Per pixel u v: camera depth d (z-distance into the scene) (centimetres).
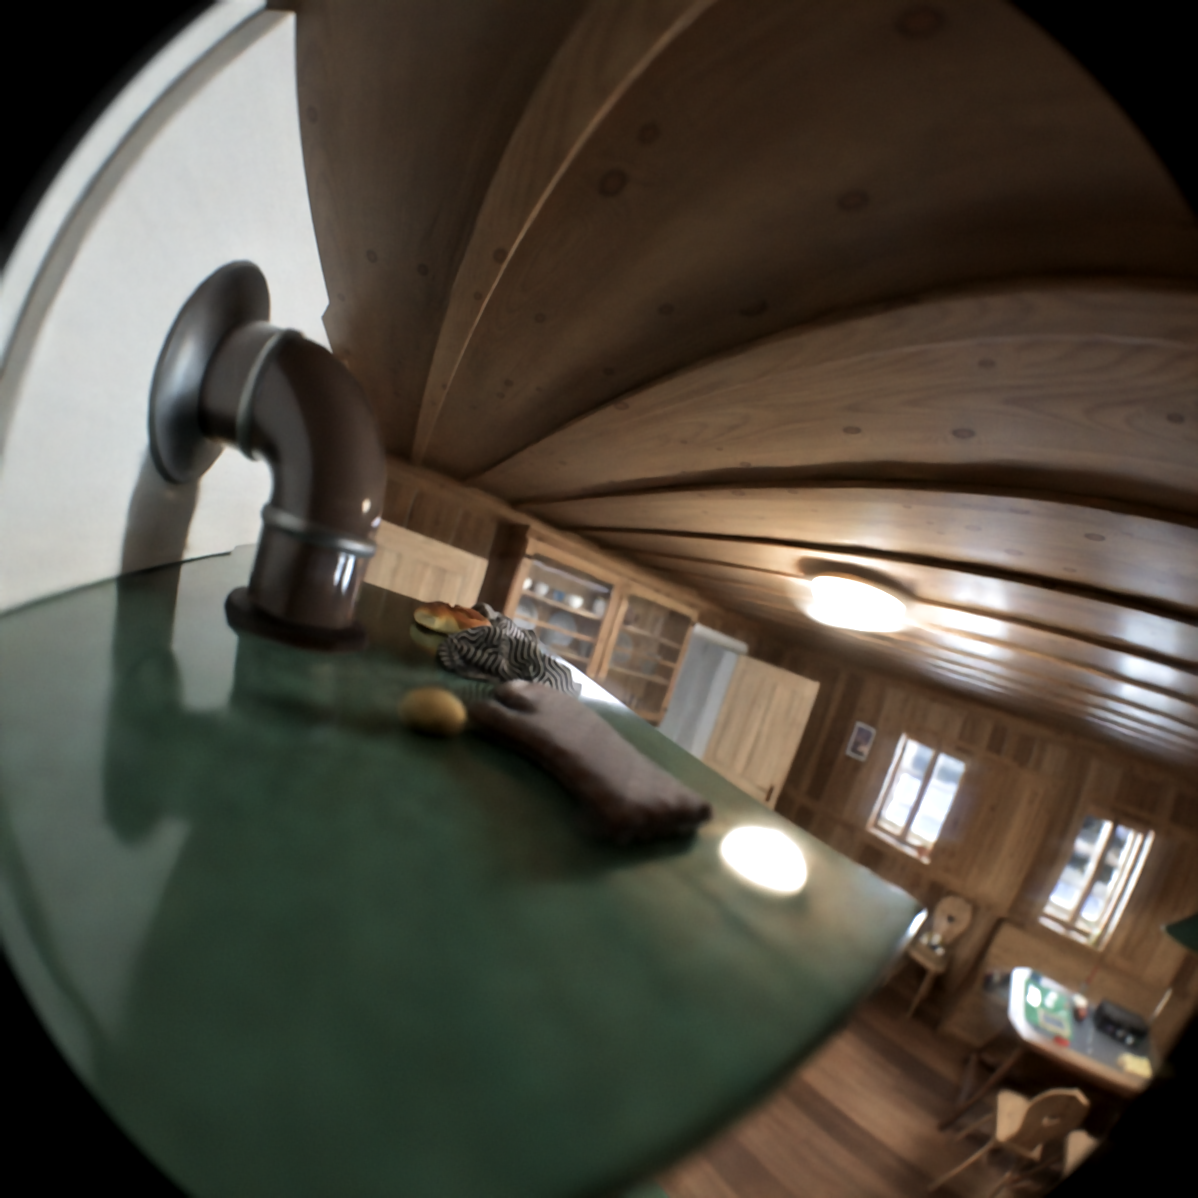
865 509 69.1
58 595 11.1
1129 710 68.4
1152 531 19.4
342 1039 6.5
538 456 115.5
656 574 301.8
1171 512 15.5
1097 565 34.9
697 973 15.4
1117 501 23.0
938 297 21.3
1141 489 18.5
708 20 8.6
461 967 11.8
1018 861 167.0
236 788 13.5
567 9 8.9
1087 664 66.0
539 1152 5.5
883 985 197.7
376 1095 5.4
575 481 135.8
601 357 56.9
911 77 6.8
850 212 19.6
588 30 10.2
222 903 8.0
